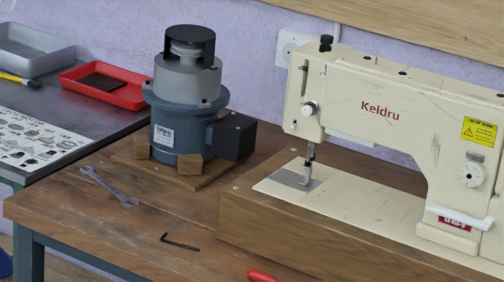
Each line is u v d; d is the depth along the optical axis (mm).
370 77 1921
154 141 2356
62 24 2891
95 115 2587
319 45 1998
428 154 1911
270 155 2477
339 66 1949
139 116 2605
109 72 2806
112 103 2646
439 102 1867
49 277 3043
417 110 1894
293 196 2067
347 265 1978
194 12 2655
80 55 2894
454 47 2291
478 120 1840
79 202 2202
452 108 1858
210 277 1994
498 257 1900
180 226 2152
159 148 2349
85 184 2273
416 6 2306
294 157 2224
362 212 2034
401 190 2133
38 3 2911
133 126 2572
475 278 1861
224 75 2670
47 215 2143
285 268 2046
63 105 2622
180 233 2127
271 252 2060
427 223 1958
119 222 2144
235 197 2062
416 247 1939
